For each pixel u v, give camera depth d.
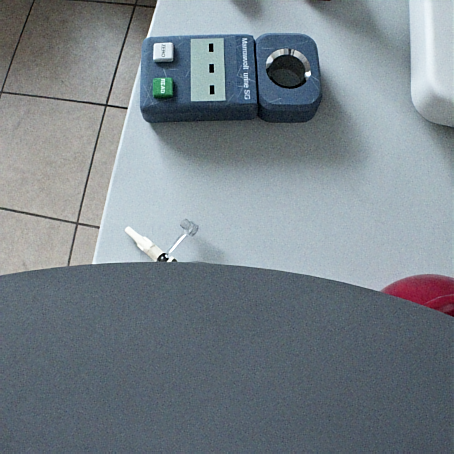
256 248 0.357
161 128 0.369
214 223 0.359
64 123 1.312
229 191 0.363
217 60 0.349
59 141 1.305
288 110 0.348
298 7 0.385
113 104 1.320
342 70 0.377
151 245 0.345
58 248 1.264
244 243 0.357
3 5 1.372
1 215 1.276
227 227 0.359
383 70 0.377
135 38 1.349
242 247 0.357
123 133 0.369
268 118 0.363
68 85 1.329
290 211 0.360
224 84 0.347
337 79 0.376
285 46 0.352
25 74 1.335
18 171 1.293
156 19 0.383
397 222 0.359
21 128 1.311
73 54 1.343
